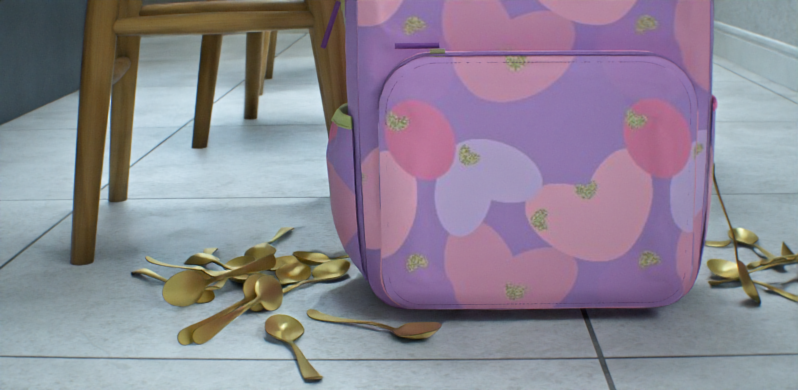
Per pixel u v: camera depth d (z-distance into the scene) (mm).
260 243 1307
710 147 1037
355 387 885
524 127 979
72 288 1147
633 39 999
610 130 978
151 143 1962
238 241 1317
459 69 972
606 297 1011
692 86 972
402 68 977
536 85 970
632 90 968
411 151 986
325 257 1210
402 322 1033
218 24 1221
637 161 983
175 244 1308
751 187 1546
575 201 991
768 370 895
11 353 963
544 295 1012
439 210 998
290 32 4143
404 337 983
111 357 955
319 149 1873
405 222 1001
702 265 1187
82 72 1214
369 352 960
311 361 941
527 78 970
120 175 1513
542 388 875
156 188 1605
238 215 1440
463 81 973
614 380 887
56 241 1329
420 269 1008
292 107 2338
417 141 984
